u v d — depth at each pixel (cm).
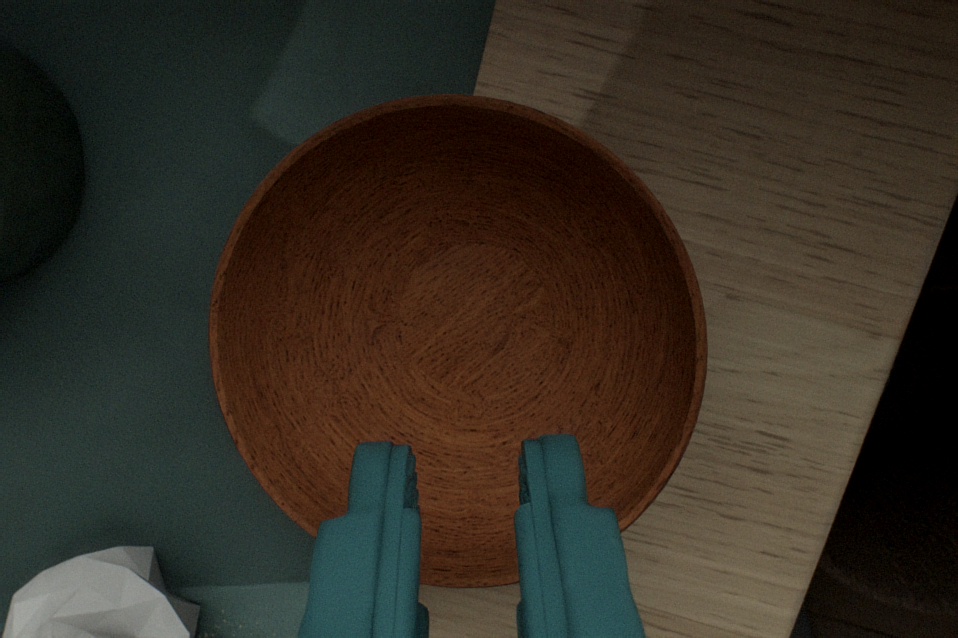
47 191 25.0
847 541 78.2
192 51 25.7
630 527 27.0
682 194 24.8
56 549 29.7
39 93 25.2
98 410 28.5
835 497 26.0
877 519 84.0
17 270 26.5
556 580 13.6
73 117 26.6
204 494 28.6
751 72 23.9
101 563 26.7
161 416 28.2
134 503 29.0
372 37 25.0
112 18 25.8
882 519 84.0
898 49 23.3
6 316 28.2
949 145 23.6
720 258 25.0
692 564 26.9
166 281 27.3
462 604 28.2
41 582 27.0
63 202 26.0
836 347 25.1
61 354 28.2
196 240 26.9
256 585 29.0
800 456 25.8
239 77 25.7
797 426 25.7
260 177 26.2
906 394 95.0
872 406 25.4
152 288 27.4
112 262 27.4
